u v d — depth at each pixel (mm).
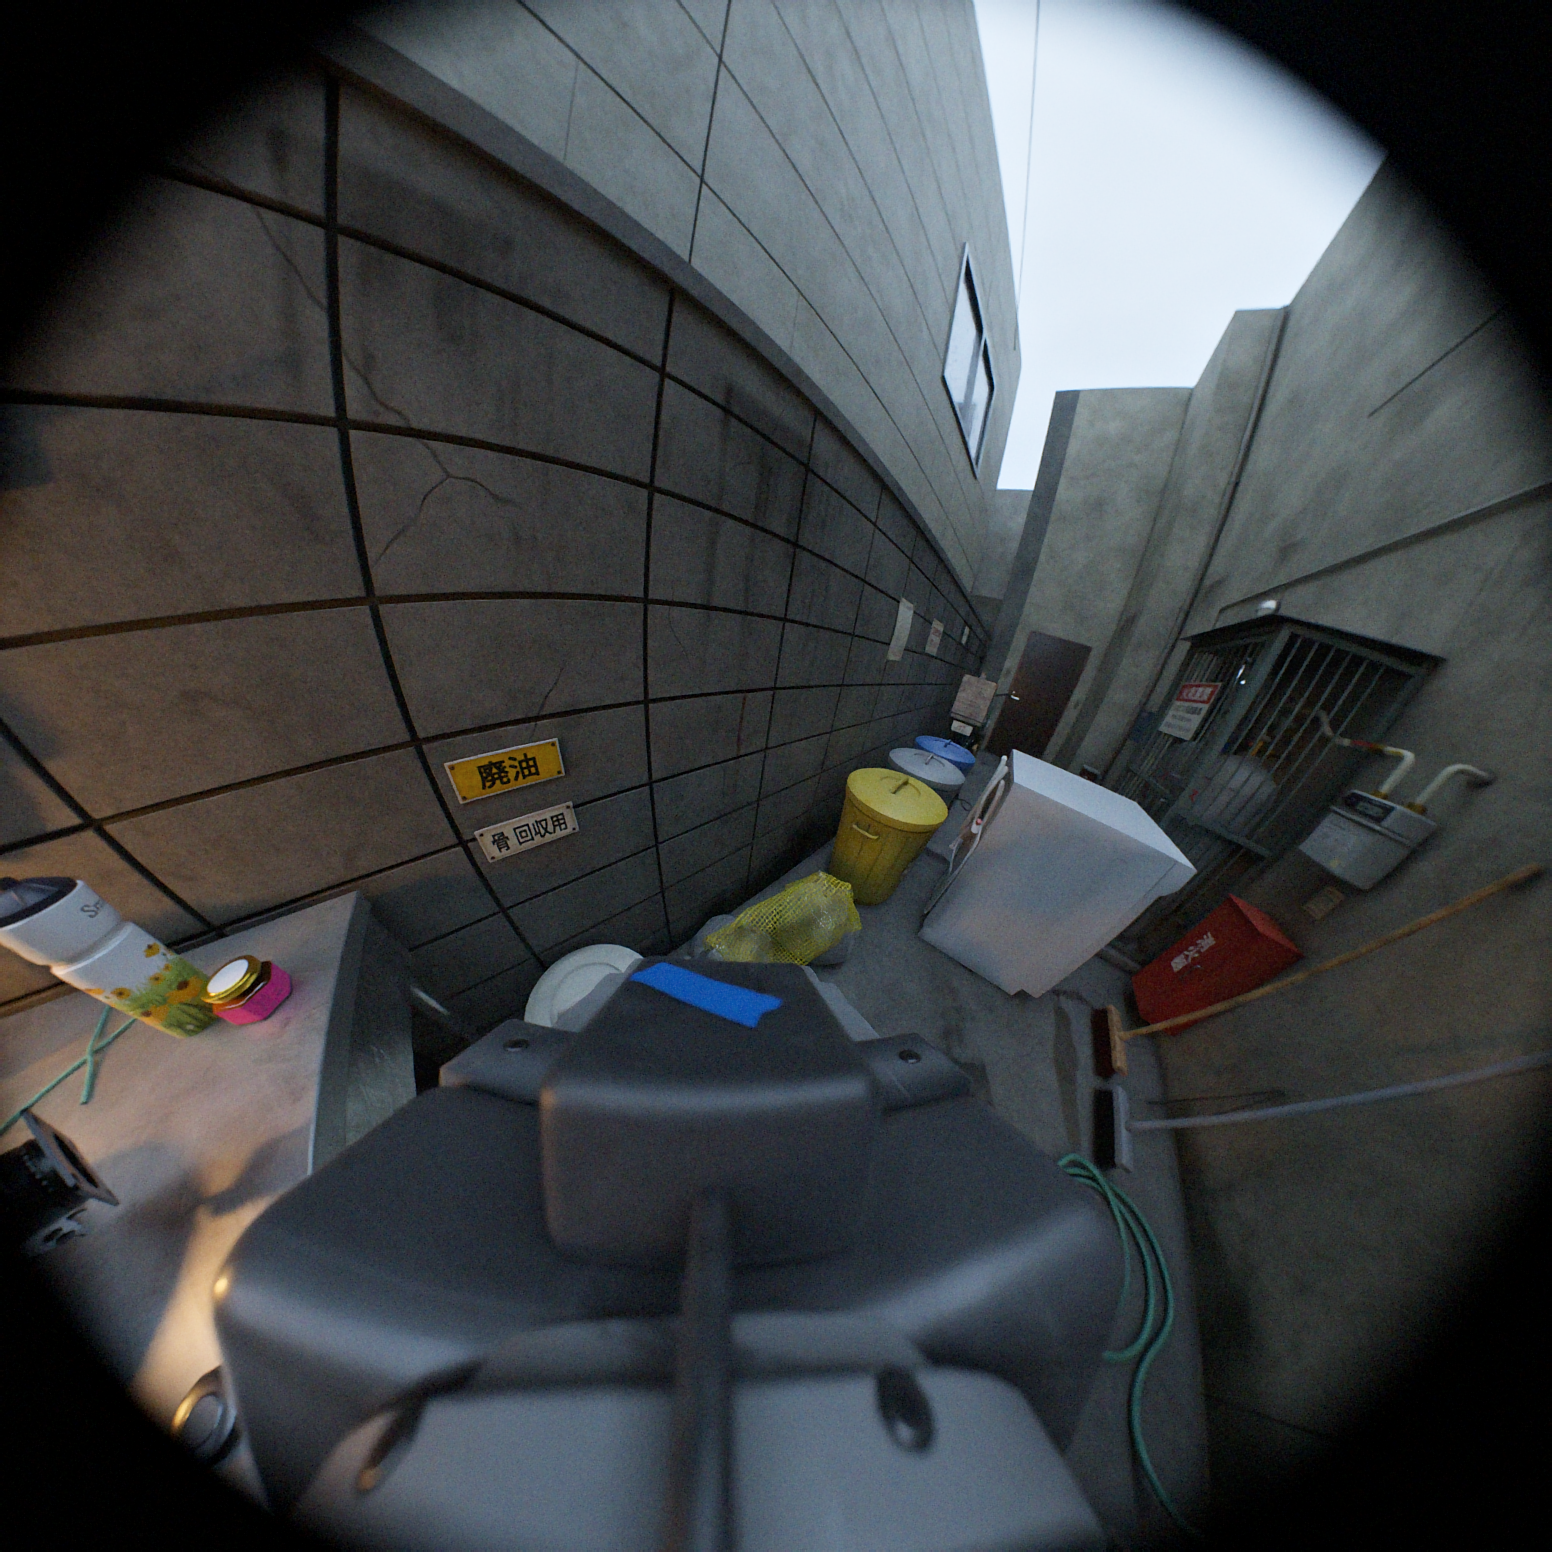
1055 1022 864
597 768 556
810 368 790
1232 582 1061
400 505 185
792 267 493
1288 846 515
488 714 370
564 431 257
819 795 1404
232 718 132
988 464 2500
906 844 1148
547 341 179
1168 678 1775
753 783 972
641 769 637
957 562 2952
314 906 226
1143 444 1635
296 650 165
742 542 546
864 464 652
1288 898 459
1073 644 3060
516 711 401
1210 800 753
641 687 551
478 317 126
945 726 3410
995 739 4213
